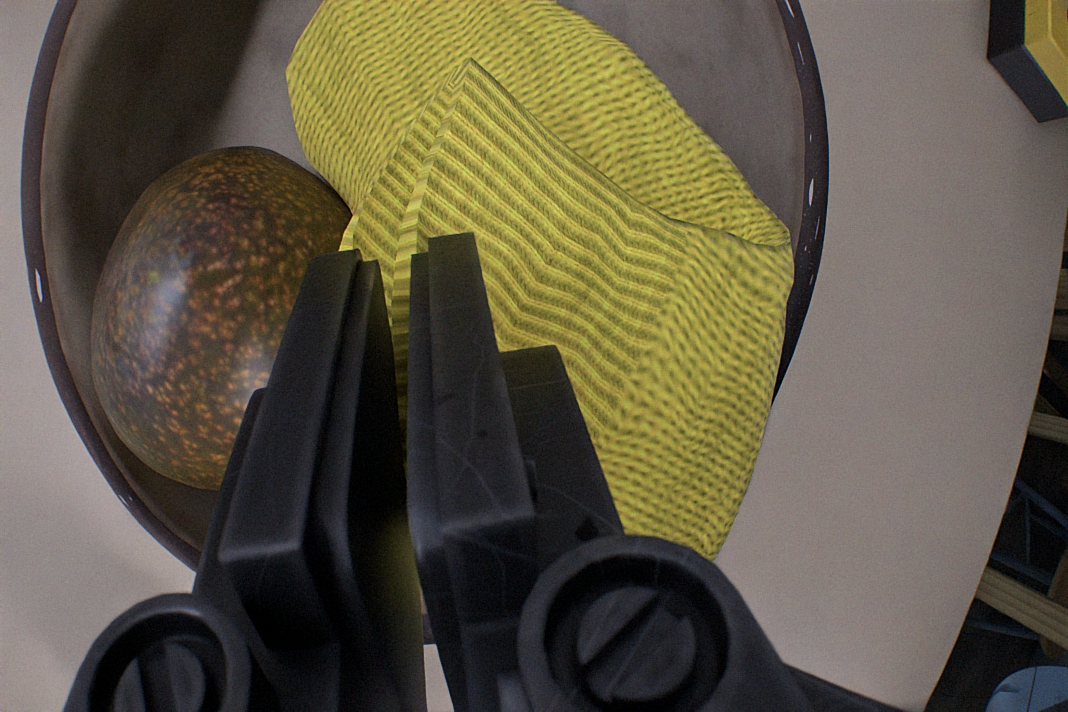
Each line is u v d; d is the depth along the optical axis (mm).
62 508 191
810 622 256
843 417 249
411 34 109
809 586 254
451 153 72
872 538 259
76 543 193
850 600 260
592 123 100
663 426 88
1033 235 271
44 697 191
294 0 173
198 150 169
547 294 81
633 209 84
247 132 178
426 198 71
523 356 56
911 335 254
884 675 271
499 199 77
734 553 244
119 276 94
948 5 248
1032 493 1070
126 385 93
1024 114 264
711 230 87
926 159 249
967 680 1383
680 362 87
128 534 198
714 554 104
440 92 77
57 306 108
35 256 103
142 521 111
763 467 243
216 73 167
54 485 190
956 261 257
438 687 225
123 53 129
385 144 111
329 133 118
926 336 256
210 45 161
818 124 132
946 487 267
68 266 115
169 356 92
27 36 171
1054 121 272
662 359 86
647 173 100
